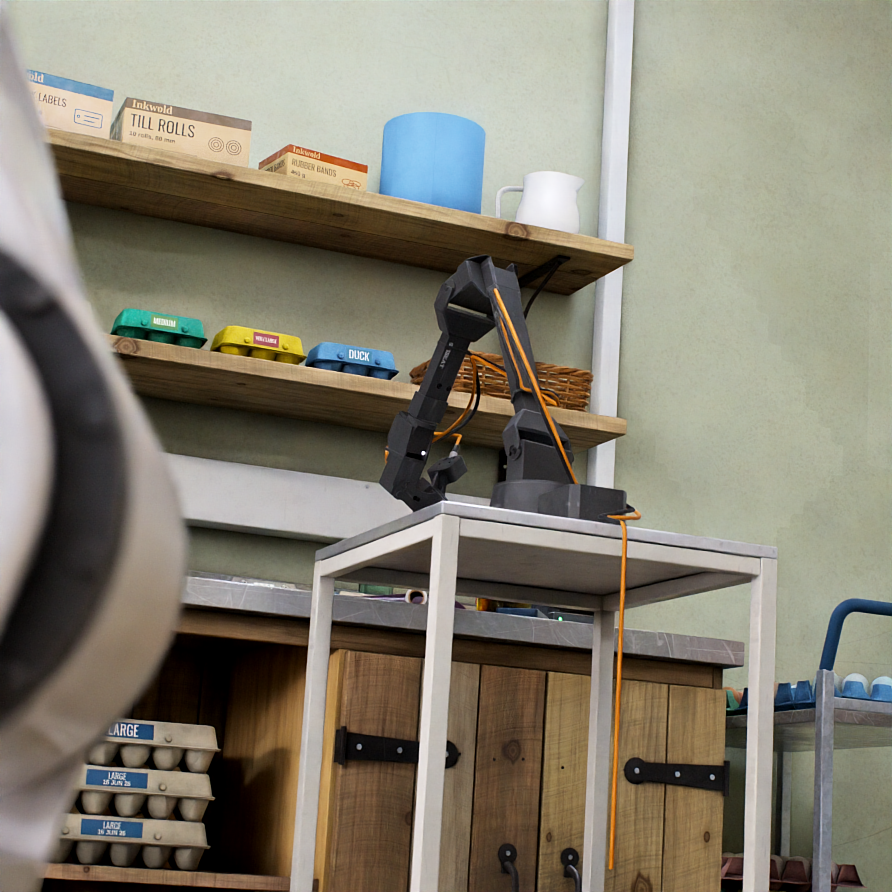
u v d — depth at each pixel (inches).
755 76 159.33
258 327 137.96
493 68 149.44
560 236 136.90
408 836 110.83
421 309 143.39
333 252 141.32
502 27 150.40
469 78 148.43
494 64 149.54
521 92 150.08
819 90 161.73
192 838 111.83
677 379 151.25
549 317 147.62
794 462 154.30
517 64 150.37
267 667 124.38
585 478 146.46
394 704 111.87
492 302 104.92
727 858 131.98
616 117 151.21
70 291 19.15
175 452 133.90
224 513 131.46
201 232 137.47
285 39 142.74
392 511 136.44
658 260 152.45
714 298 153.94
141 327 125.82
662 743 118.44
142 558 19.47
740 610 149.92
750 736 94.34
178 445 134.07
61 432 18.18
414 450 110.53
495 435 139.00
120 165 126.20
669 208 153.71
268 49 142.05
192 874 106.93
